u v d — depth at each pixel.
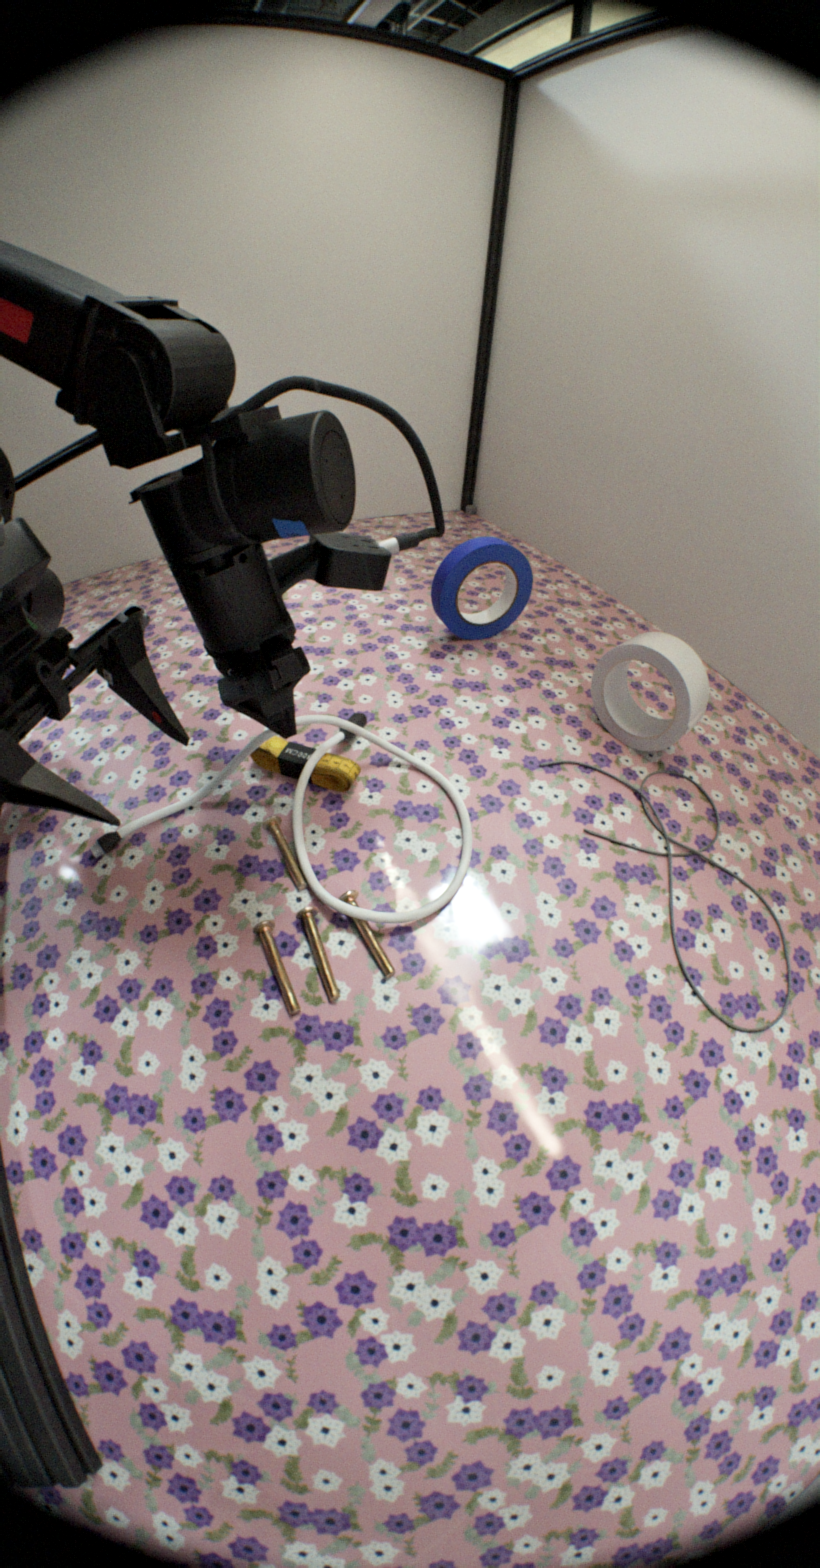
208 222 0.366
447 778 0.404
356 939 0.303
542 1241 0.187
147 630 0.546
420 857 0.350
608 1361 0.138
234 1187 0.196
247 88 0.215
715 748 0.461
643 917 0.325
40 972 0.258
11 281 0.104
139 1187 0.186
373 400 0.206
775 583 0.451
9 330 0.124
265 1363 0.133
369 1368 0.138
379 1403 0.124
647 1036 0.266
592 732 0.460
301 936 0.301
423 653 0.531
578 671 0.532
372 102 0.282
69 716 0.430
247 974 0.280
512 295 0.572
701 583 0.544
